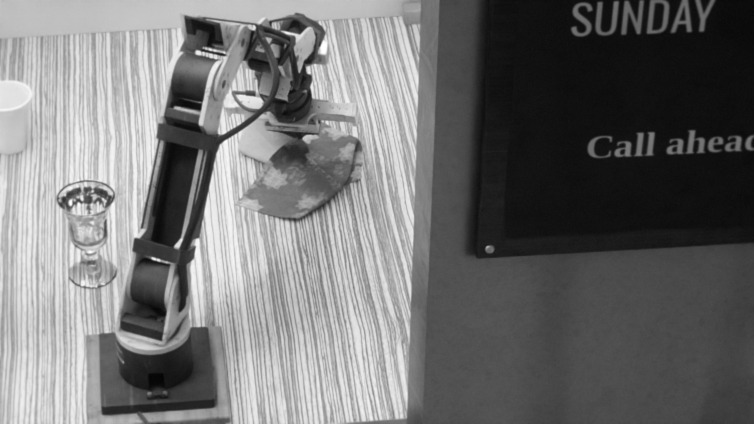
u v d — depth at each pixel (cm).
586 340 206.6
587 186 192.5
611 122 188.2
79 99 304.5
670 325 206.6
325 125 297.1
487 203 192.5
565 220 194.8
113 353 253.1
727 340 208.8
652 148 190.6
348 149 291.1
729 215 196.7
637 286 202.8
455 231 195.9
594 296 203.0
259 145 291.7
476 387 208.9
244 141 292.6
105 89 306.8
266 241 276.7
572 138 188.8
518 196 192.4
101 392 247.2
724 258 201.8
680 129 189.6
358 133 298.1
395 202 284.4
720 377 212.0
